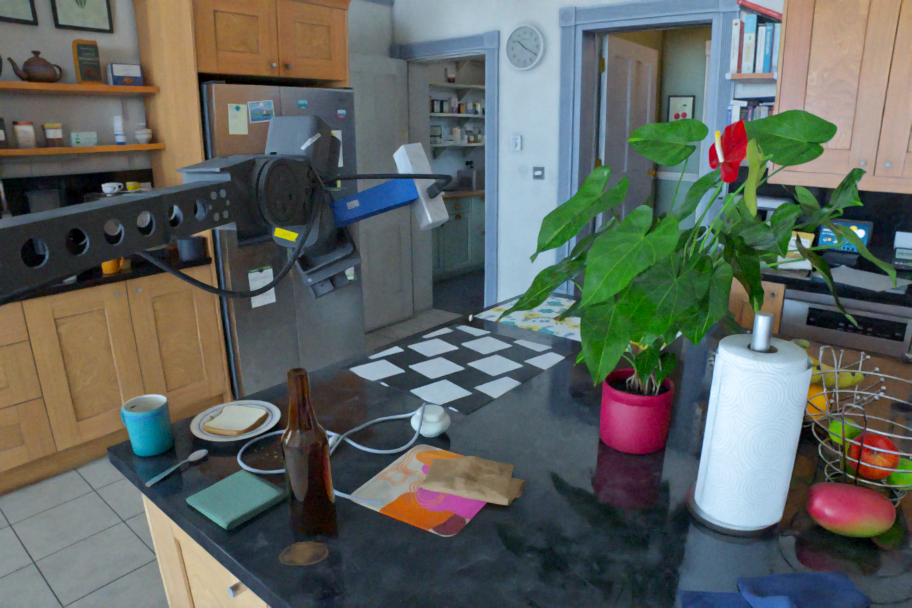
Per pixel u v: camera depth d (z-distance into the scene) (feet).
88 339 8.289
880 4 7.430
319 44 10.547
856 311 7.659
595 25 11.185
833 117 8.132
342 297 11.716
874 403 4.111
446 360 5.062
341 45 10.914
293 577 2.503
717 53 9.901
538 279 3.649
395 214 15.071
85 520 7.331
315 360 11.439
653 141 3.978
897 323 7.365
